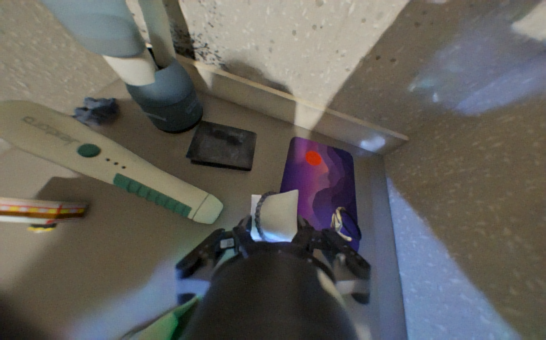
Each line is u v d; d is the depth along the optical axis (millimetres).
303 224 159
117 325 150
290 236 164
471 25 160
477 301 148
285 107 301
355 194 274
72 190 198
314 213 242
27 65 204
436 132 243
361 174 302
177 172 235
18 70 199
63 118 151
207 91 324
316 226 233
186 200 176
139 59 165
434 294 180
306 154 298
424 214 220
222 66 282
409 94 233
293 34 210
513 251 137
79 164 146
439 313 171
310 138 324
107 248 176
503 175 158
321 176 279
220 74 280
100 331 146
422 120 262
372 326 187
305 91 278
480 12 152
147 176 167
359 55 209
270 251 110
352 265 95
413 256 216
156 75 189
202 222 187
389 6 165
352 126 295
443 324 165
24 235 169
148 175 167
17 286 150
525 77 166
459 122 215
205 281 90
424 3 157
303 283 53
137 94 195
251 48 241
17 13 186
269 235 176
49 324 142
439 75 203
